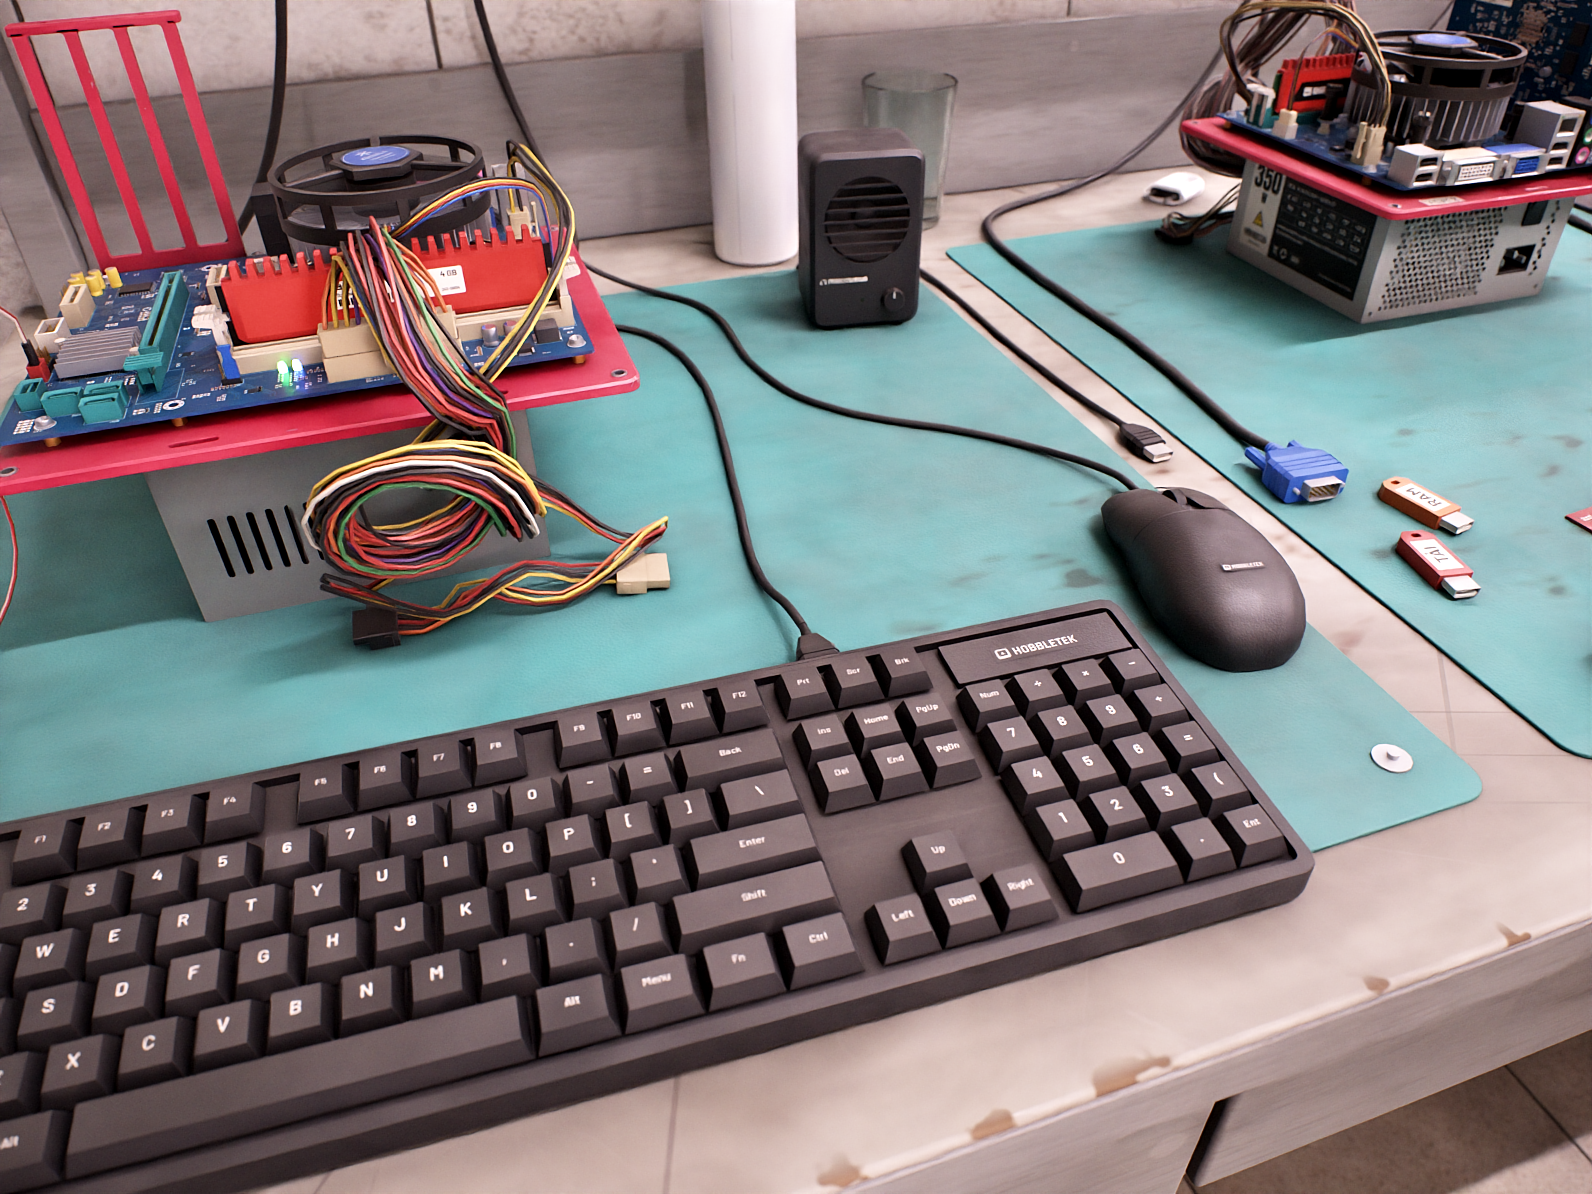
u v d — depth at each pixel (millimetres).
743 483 559
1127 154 930
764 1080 308
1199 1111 367
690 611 476
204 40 720
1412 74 654
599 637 463
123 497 559
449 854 341
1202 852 341
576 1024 299
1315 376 645
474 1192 285
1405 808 381
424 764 368
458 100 768
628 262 815
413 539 437
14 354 707
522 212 536
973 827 360
